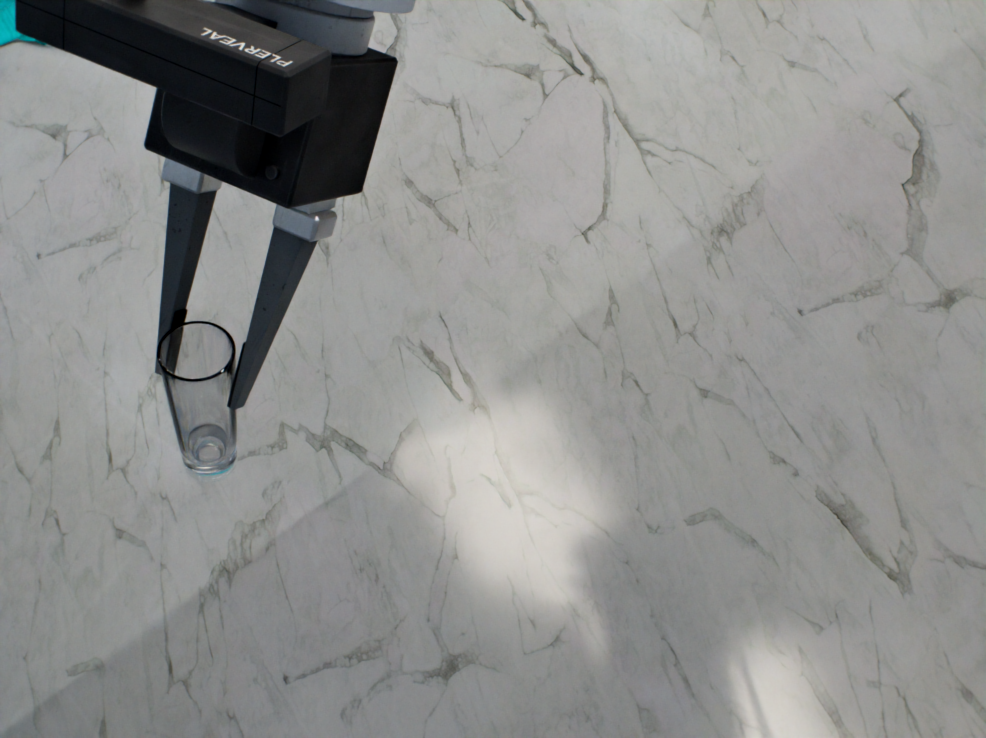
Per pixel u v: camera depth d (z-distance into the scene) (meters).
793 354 1.076
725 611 0.967
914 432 1.029
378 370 1.105
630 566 0.992
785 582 0.974
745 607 0.967
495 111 1.246
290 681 0.969
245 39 0.576
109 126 1.283
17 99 1.315
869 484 1.009
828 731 0.914
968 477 1.005
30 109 1.306
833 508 1.002
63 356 1.143
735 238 1.143
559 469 1.041
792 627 0.956
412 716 0.947
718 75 1.244
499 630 0.975
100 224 1.218
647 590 0.981
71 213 1.229
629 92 1.243
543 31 1.296
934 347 1.068
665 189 1.178
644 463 1.037
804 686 0.932
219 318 1.149
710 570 0.985
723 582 0.979
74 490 1.071
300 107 0.575
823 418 1.043
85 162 1.261
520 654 0.964
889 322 1.084
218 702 0.966
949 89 1.209
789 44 1.257
